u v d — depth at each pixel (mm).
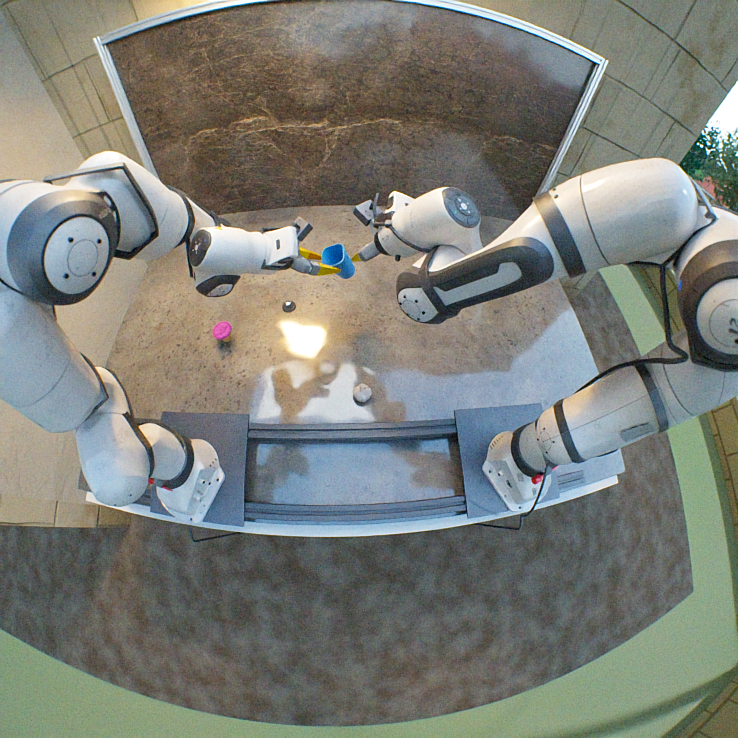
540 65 595
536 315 1010
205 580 1059
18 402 141
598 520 1363
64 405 194
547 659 939
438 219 369
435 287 374
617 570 1190
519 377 875
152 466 361
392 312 945
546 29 492
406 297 414
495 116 822
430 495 690
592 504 1415
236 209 1148
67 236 122
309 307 926
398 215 439
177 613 926
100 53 339
